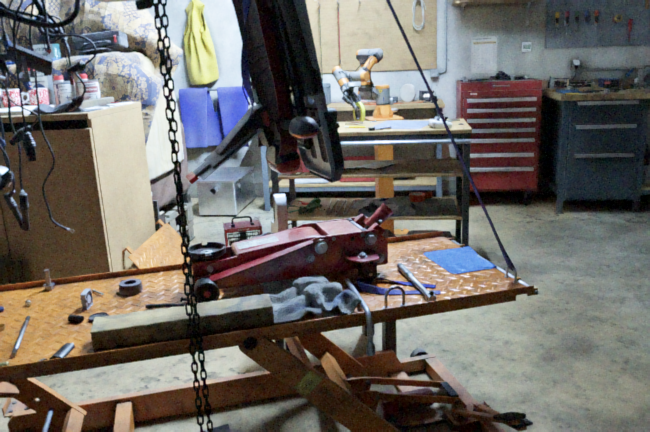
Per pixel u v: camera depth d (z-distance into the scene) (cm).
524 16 477.9
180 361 252.4
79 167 239.6
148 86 312.7
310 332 163.0
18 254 251.0
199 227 457.6
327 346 218.3
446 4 481.8
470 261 197.1
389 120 371.6
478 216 453.9
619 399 210.5
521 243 386.3
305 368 161.6
